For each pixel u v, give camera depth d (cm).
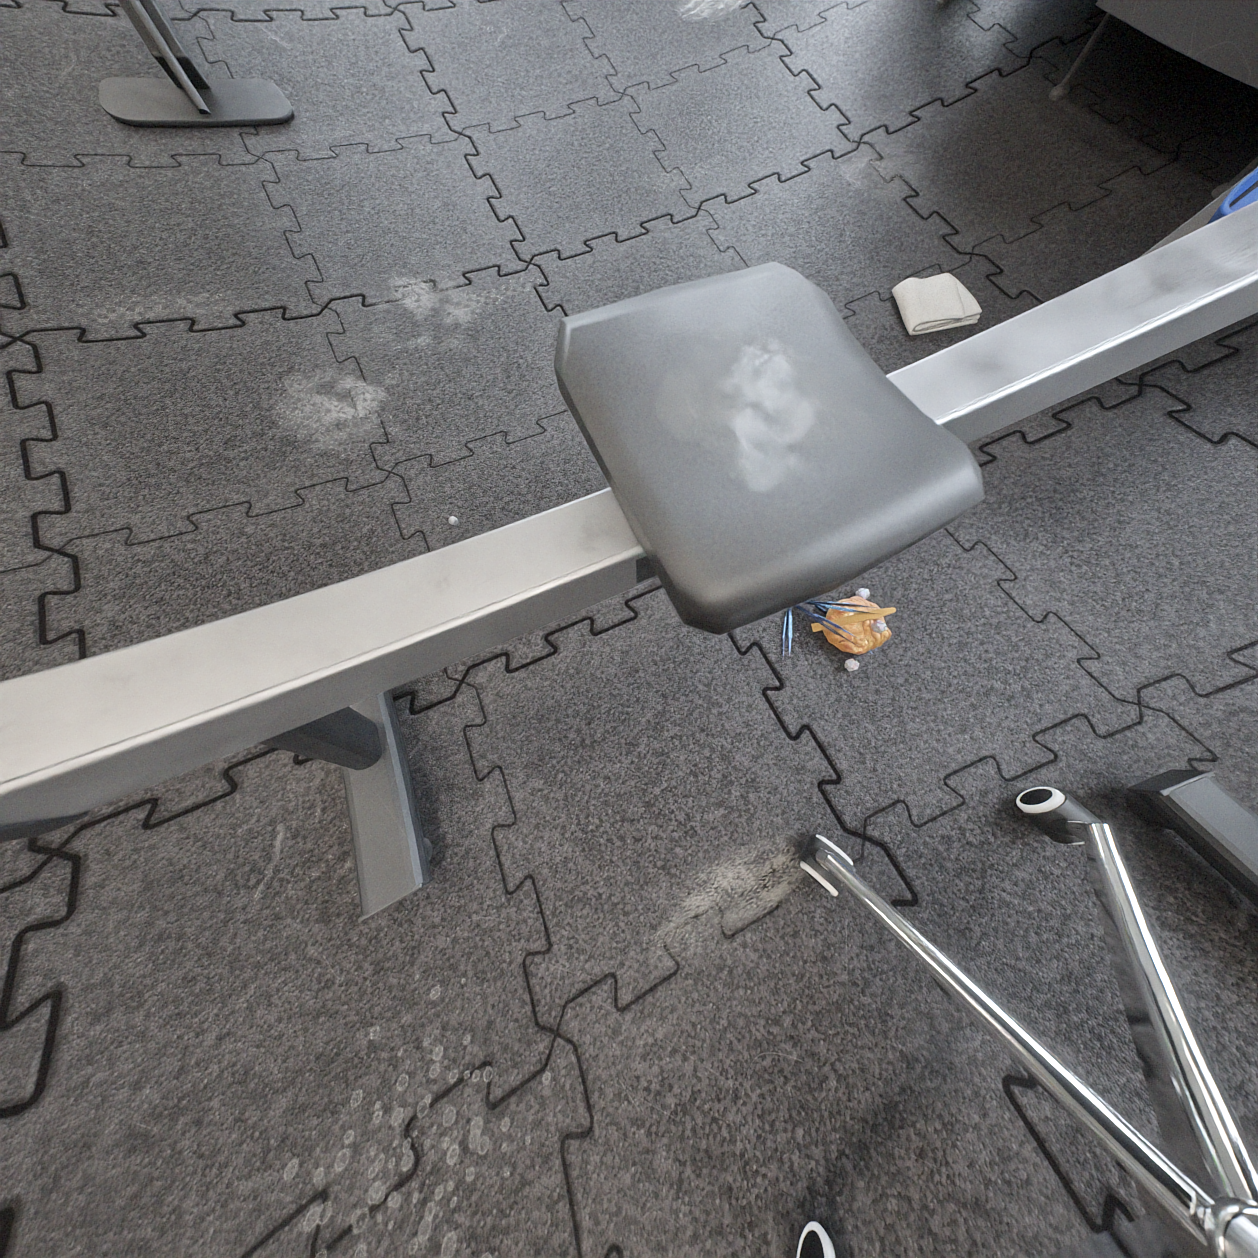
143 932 57.2
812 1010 53.8
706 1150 50.1
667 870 58.5
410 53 130.3
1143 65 123.9
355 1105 51.4
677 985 54.3
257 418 86.8
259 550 76.4
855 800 62.0
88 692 30.0
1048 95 122.9
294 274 101.2
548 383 92.4
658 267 105.9
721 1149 50.1
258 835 60.4
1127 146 114.8
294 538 77.4
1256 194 68.5
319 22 131.8
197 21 127.7
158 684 30.2
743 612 25.0
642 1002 53.8
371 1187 49.6
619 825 60.4
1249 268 44.3
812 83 129.2
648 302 33.9
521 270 104.7
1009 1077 52.8
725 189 115.7
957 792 62.7
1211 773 58.3
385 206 110.4
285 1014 54.1
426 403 89.6
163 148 111.8
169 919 57.6
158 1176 50.7
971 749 64.9
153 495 79.9
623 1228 48.5
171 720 29.3
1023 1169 50.8
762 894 57.7
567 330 32.5
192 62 114.7
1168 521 79.4
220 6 130.5
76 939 57.3
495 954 55.4
